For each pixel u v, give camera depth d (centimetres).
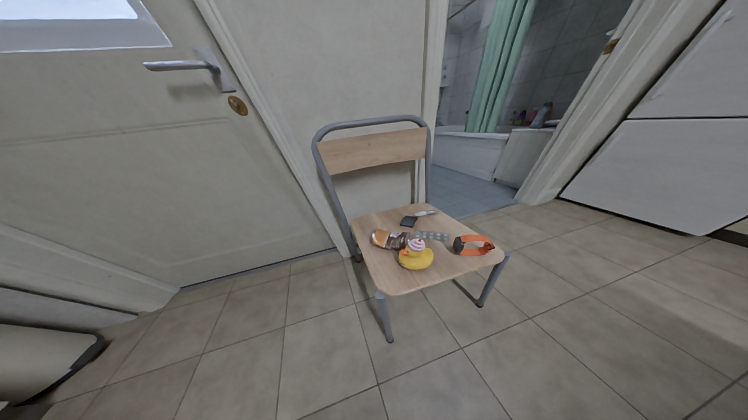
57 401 55.0
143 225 64.3
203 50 40.4
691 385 44.1
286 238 89.7
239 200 68.8
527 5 104.9
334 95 46.5
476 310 65.6
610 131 94.3
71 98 39.8
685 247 80.1
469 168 186.2
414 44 44.2
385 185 73.0
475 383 48.5
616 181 97.0
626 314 59.3
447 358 54.0
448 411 44.6
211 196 64.5
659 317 57.5
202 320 74.0
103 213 57.8
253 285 87.7
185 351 63.9
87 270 63.7
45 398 56.0
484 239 37.1
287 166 64.7
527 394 45.7
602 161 98.9
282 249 94.3
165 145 50.7
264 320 71.1
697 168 74.6
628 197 95.3
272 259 97.4
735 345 49.7
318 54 40.2
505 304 66.4
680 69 67.7
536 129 117.8
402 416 44.7
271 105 42.6
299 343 62.2
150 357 63.4
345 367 54.8
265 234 84.4
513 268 80.1
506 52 123.6
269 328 68.0
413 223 53.5
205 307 79.5
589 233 94.5
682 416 40.2
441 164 227.3
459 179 183.6
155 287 81.6
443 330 60.9
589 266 76.8
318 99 46.0
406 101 52.9
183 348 64.9
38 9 32.7
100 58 37.3
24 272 52.5
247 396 51.3
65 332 64.7
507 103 186.1
